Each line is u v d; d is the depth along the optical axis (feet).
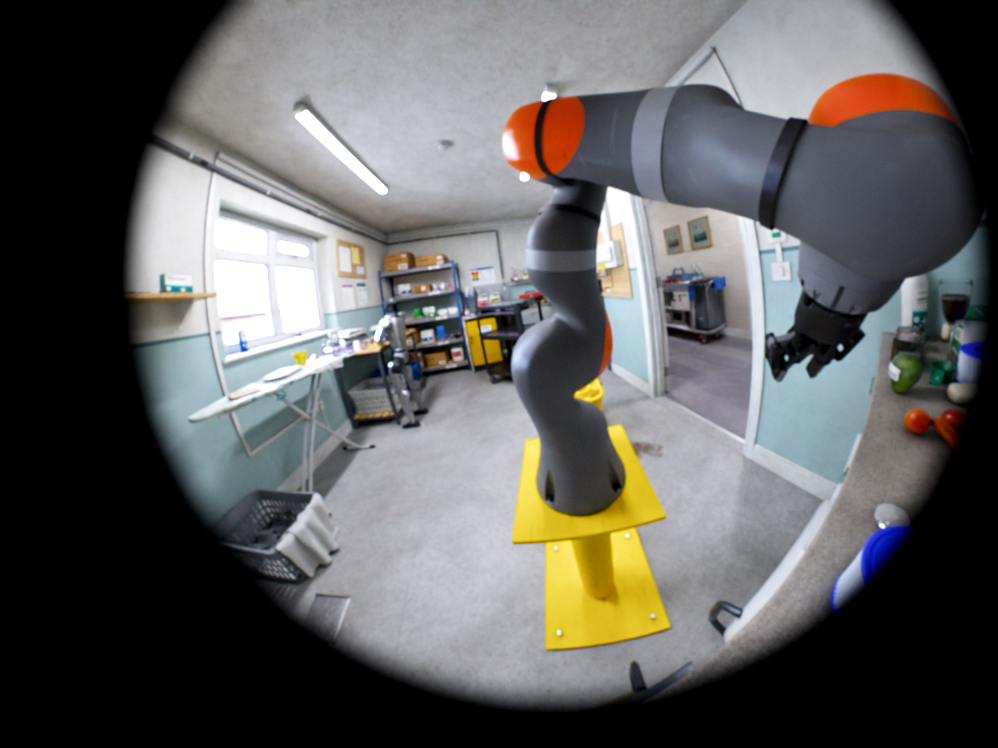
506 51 2.596
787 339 0.621
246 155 2.187
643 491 1.180
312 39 1.260
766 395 2.623
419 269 9.476
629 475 1.358
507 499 3.018
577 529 0.975
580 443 1.189
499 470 3.770
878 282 0.272
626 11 2.016
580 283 1.128
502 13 1.938
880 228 0.185
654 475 3.110
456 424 5.554
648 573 1.464
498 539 2.213
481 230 11.735
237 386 1.876
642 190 0.730
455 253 11.266
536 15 2.046
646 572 1.484
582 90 3.710
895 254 0.178
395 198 6.724
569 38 2.492
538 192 9.004
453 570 1.638
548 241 1.063
